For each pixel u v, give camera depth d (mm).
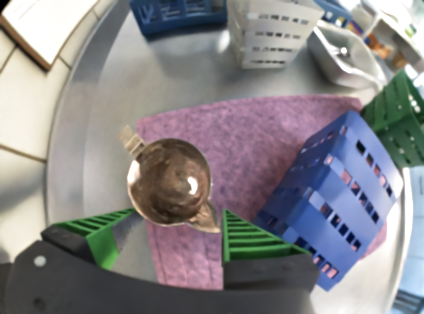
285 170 209
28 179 108
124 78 246
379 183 99
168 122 222
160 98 235
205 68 245
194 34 265
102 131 226
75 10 112
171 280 182
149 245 195
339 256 98
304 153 177
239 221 112
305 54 257
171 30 270
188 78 241
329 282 96
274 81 240
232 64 247
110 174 213
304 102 229
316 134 176
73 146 191
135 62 253
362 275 174
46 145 144
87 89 215
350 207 101
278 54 210
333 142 114
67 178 174
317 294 175
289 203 125
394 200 94
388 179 98
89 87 220
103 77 249
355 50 233
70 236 58
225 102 228
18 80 71
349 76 201
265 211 170
